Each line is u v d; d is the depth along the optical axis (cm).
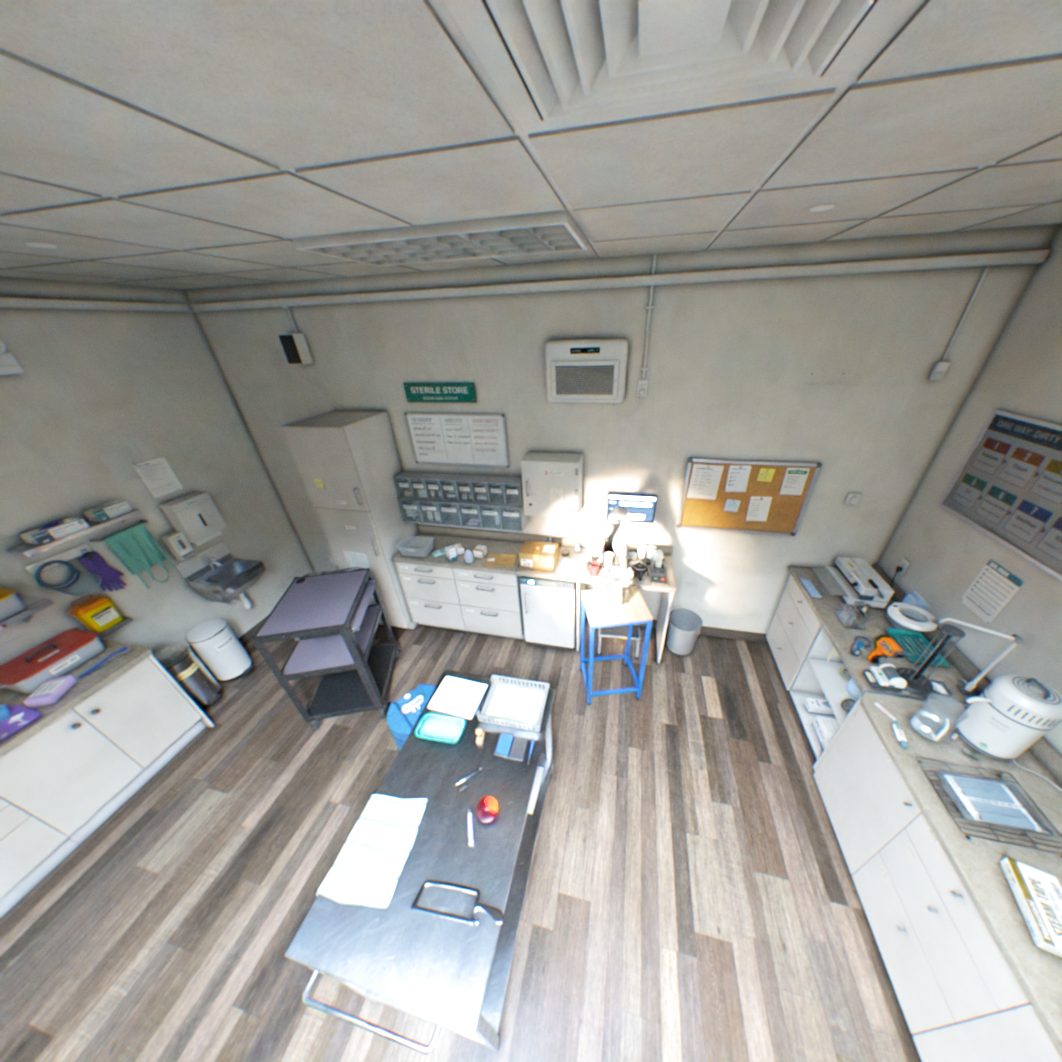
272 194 102.7
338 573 286.6
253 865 212.9
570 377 248.1
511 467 310.4
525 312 247.6
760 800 233.0
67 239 139.5
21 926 193.7
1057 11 49.3
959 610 211.6
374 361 288.6
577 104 64.2
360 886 135.5
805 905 190.9
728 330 228.0
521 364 265.5
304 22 46.5
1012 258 183.8
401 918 128.0
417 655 346.3
